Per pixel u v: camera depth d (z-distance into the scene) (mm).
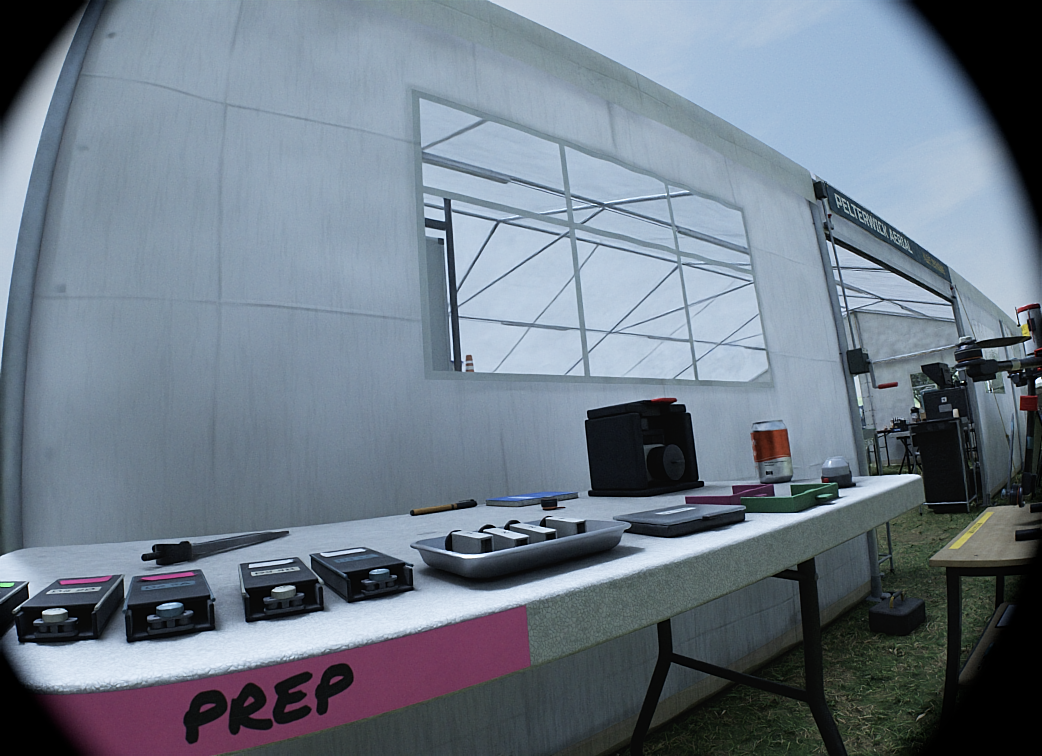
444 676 255
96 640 228
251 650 221
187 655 213
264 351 945
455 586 331
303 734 213
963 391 4218
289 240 1009
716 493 798
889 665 1453
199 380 875
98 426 775
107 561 482
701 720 1324
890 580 2339
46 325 753
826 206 2488
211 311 906
